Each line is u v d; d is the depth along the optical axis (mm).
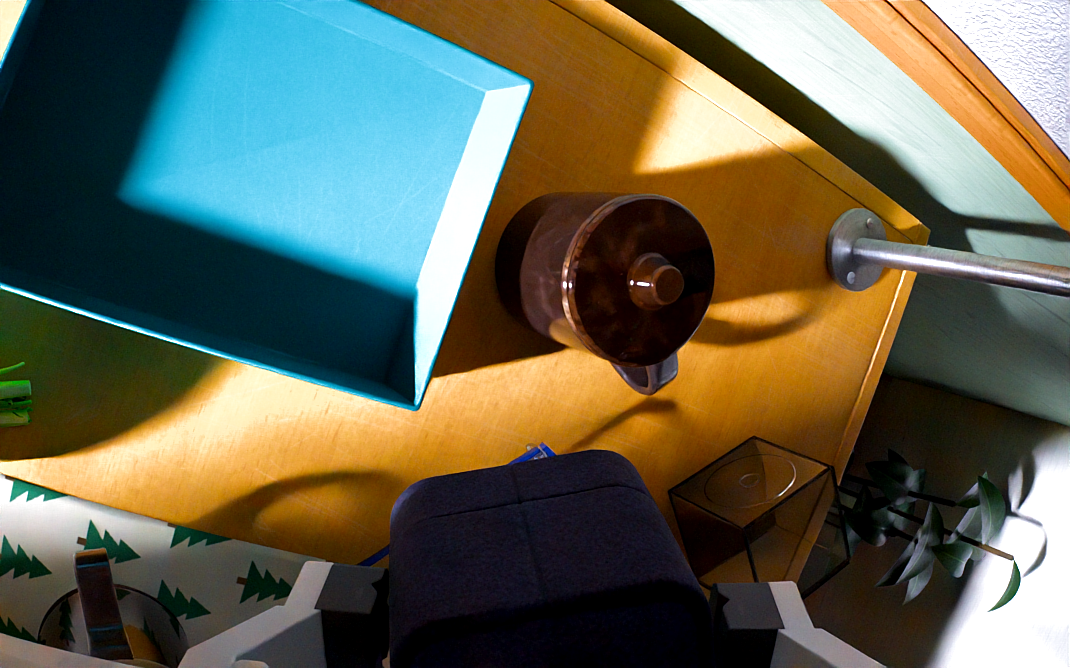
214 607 445
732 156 555
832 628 1833
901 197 736
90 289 387
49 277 376
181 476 427
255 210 420
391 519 168
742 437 600
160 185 395
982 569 1587
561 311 431
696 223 443
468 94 462
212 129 402
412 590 135
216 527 440
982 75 441
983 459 1673
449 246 449
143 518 420
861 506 1532
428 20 446
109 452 407
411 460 487
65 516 399
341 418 464
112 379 402
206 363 424
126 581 419
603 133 508
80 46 362
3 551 384
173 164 396
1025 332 997
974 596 1579
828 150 702
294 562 464
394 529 161
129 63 376
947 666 1567
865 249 601
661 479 573
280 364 403
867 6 405
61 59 359
